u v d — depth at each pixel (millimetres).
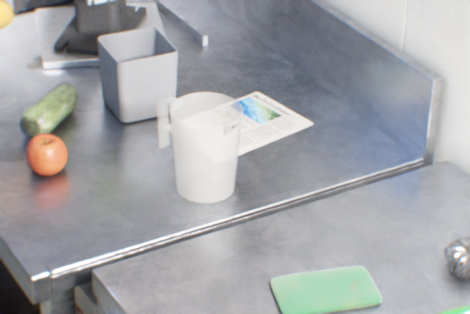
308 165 2014
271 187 1954
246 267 1737
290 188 1953
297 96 2215
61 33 2377
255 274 1724
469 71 1910
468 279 1718
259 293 1687
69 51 2306
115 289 1687
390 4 2048
